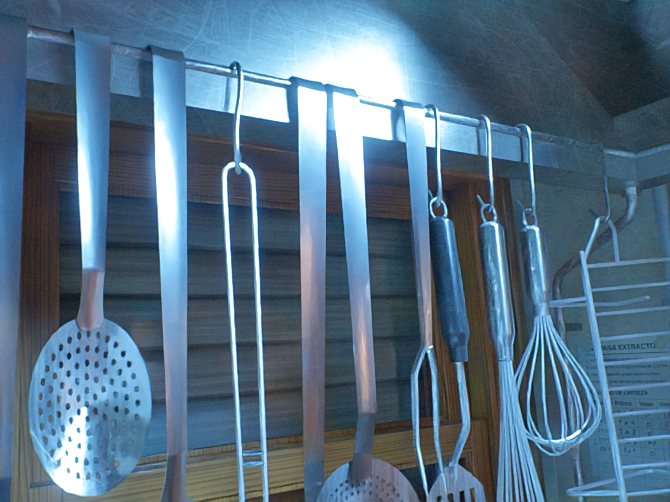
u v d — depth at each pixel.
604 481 0.678
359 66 0.604
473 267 1.085
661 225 0.892
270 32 0.554
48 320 0.756
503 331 0.572
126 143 0.810
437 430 0.532
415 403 0.521
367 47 0.614
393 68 0.628
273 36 0.555
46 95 0.418
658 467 0.906
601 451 0.977
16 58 0.381
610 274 0.978
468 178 1.082
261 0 0.555
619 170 0.733
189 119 0.474
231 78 0.471
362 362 0.483
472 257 1.088
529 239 0.620
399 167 0.995
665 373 0.903
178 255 0.418
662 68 0.742
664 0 0.678
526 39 0.755
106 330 0.396
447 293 0.539
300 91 0.492
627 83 0.777
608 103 0.812
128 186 0.837
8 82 0.377
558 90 0.773
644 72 0.756
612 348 0.969
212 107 0.459
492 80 0.708
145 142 0.811
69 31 0.414
